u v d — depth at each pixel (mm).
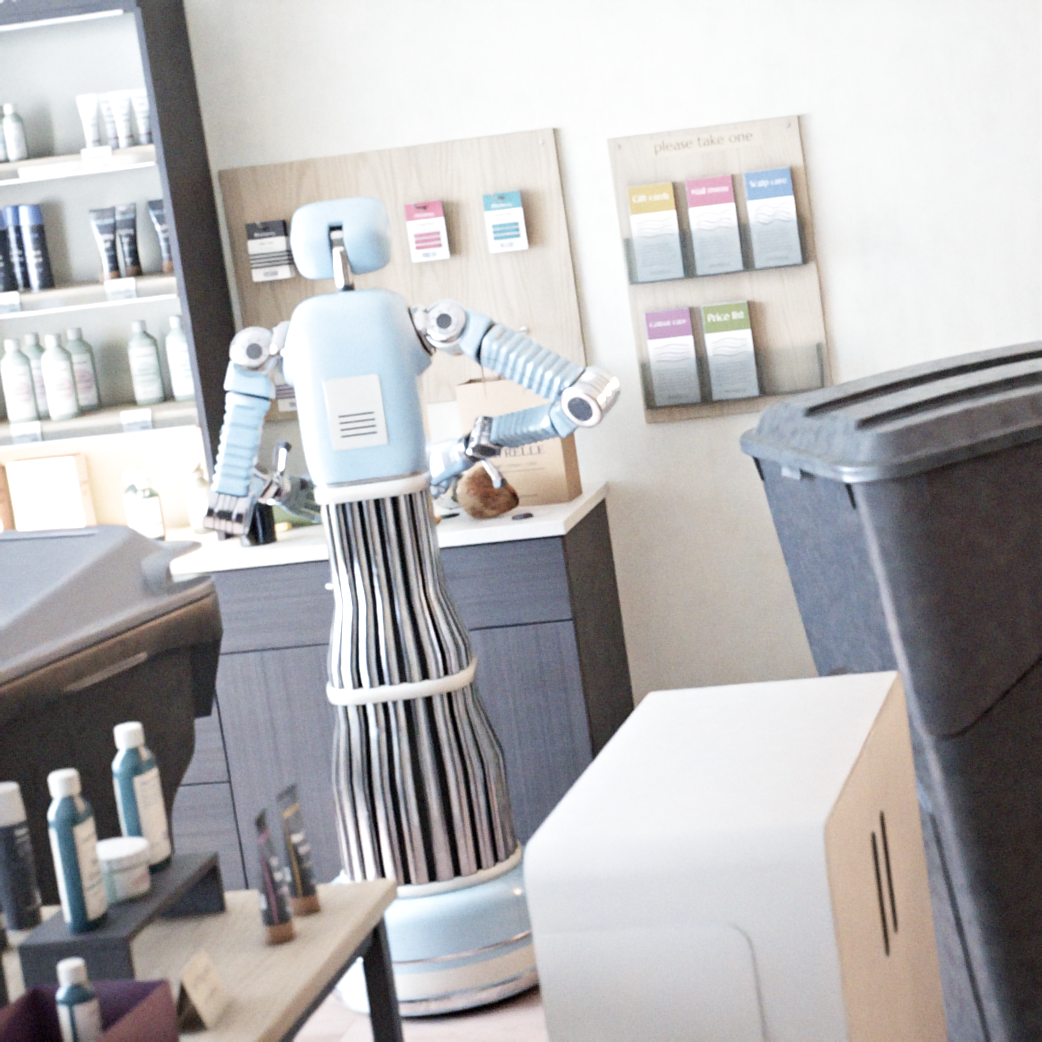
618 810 3625
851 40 6227
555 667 6069
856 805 3691
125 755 3668
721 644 6493
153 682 4493
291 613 6140
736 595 6469
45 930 3492
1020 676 4650
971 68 6198
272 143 6463
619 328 6410
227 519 5619
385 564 5597
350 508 5560
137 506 6414
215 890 3751
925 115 6229
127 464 6628
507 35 6341
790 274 6317
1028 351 4980
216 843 6253
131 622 4372
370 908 3688
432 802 5576
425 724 5582
